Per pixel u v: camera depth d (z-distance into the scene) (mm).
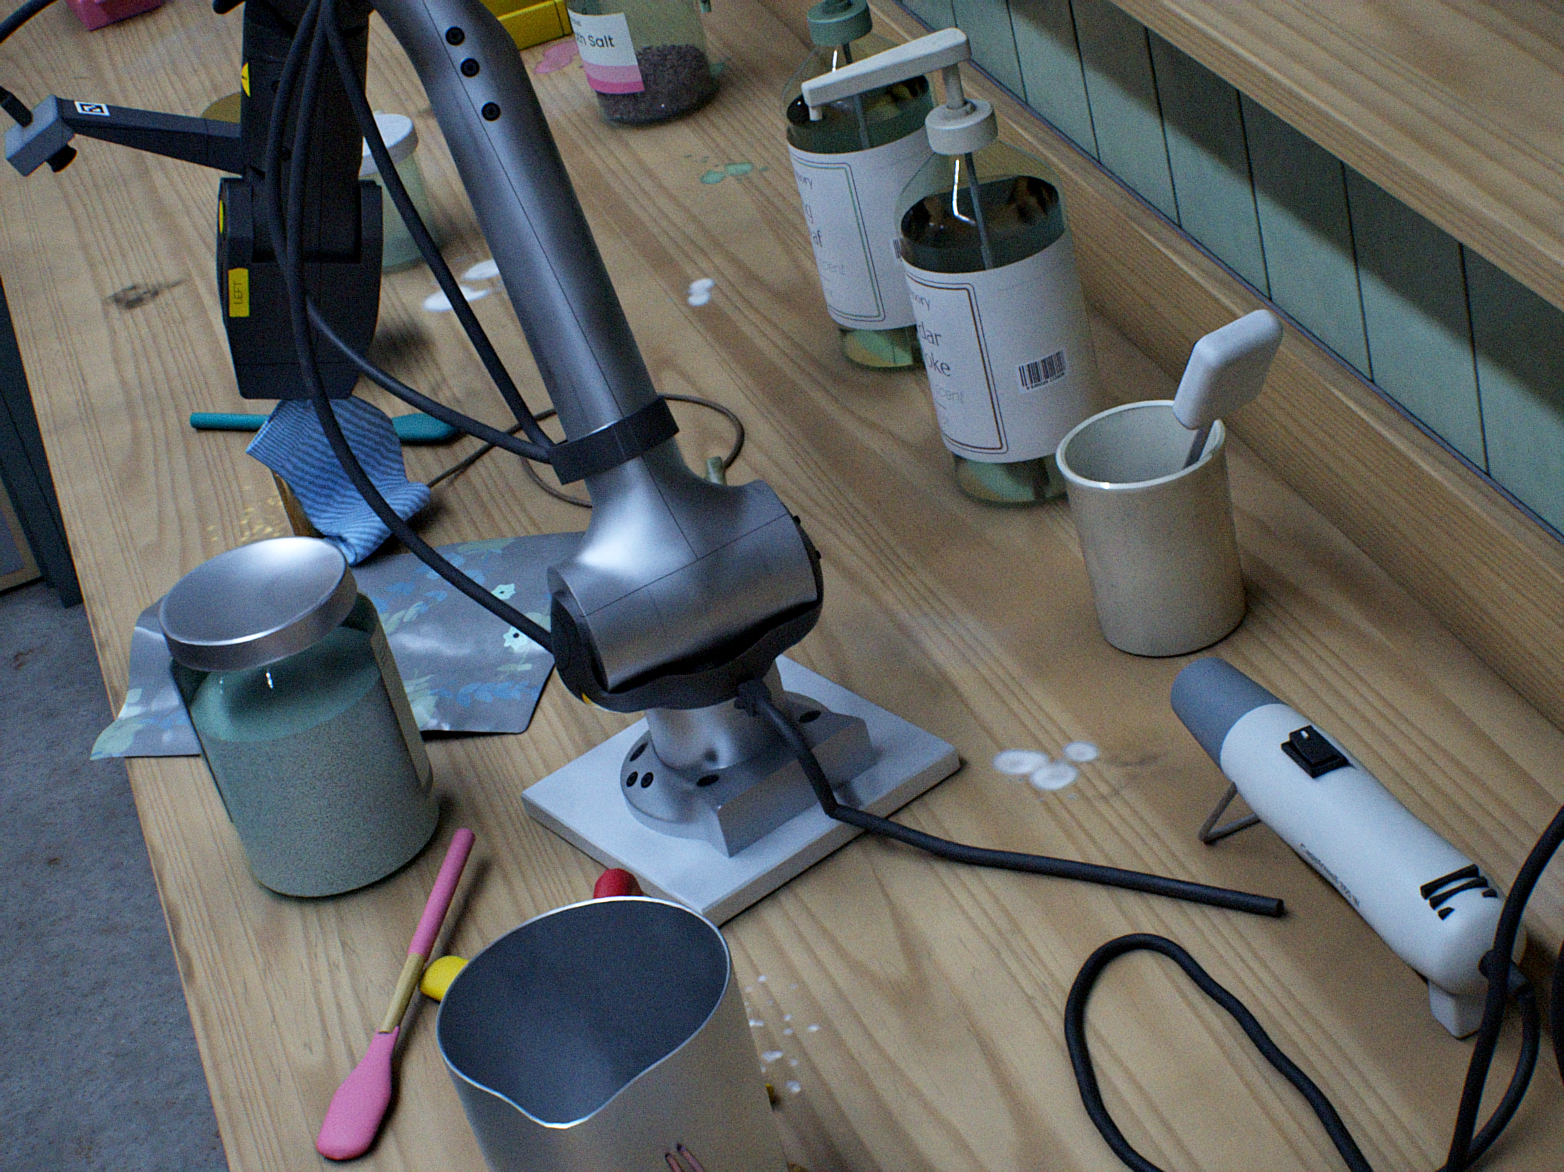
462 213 2102
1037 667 1467
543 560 1647
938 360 1566
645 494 1344
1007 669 1472
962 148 1513
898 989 1285
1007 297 1527
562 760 1492
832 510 1640
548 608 1602
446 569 1402
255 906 1444
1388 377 1420
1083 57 1679
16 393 3549
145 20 2619
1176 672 1437
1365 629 1433
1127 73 1618
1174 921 1282
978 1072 1229
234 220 1596
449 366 1899
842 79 1486
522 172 1324
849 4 1678
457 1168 1251
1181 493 1400
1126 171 1678
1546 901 1240
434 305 1982
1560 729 1330
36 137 1587
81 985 3014
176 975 2992
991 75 1872
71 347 2057
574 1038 1143
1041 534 1571
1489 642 1373
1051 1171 1171
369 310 1635
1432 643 1411
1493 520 1322
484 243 2050
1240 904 1273
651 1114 1036
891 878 1351
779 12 2266
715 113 2153
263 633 1358
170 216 2219
